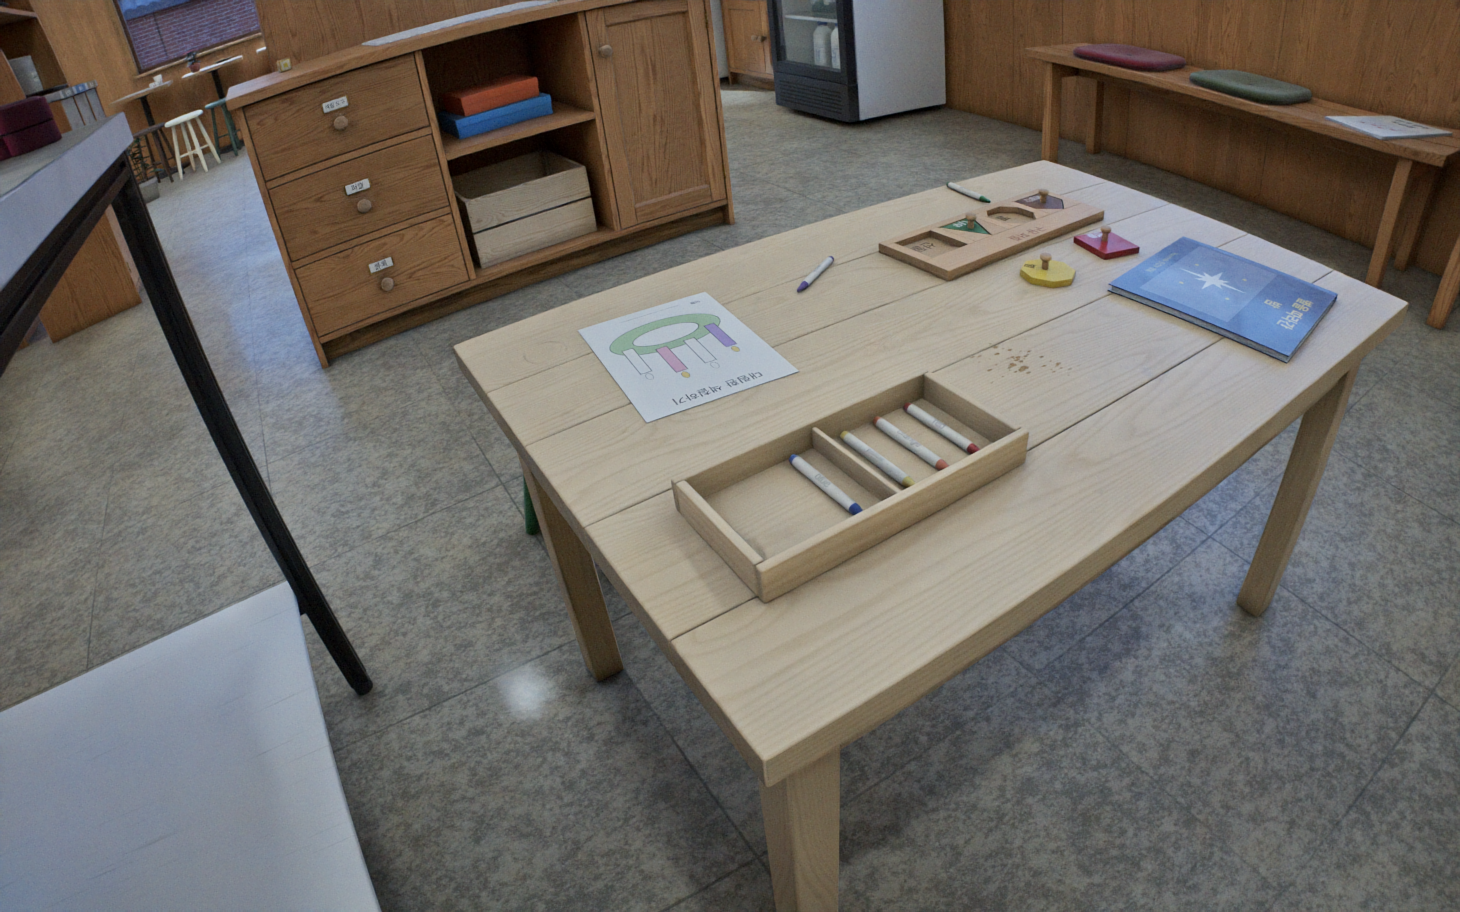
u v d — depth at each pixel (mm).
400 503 1540
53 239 403
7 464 1935
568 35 2041
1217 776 888
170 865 691
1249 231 2215
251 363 2172
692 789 995
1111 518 547
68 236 450
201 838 719
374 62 1729
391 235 1988
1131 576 1182
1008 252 903
